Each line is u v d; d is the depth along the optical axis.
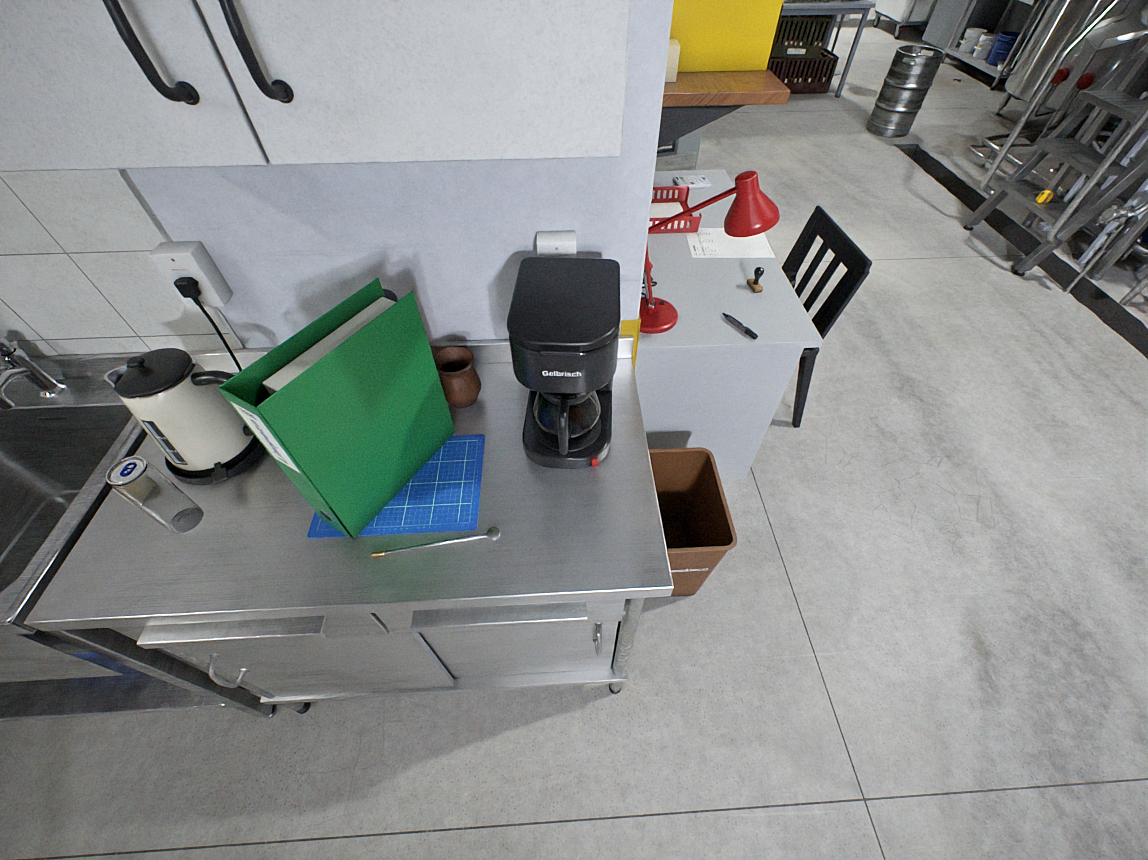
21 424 1.116
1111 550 1.832
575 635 1.145
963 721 1.475
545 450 0.957
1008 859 1.275
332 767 1.401
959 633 1.640
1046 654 1.597
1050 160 4.092
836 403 2.314
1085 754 1.422
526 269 0.863
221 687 1.261
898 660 1.585
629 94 0.781
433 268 0.994
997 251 3.177
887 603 1.704
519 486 0.947
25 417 1.101
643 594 0.834
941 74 5.618
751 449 1.891
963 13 5.566
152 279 0.978
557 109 0.527
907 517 1.922
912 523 1.905
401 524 0.891
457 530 0.884
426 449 0.961
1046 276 2.994
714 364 1.538
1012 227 3.457
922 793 1.363
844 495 1.987
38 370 1.067
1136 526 1.897
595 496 0.932
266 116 0.517
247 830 1.312
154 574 0.832
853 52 4.811
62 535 0.878
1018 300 2.836
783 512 1.936
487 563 0.845
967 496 1.984
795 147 4.265
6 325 1.039
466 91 0.510
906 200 3.631
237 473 0.961
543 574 0.833
